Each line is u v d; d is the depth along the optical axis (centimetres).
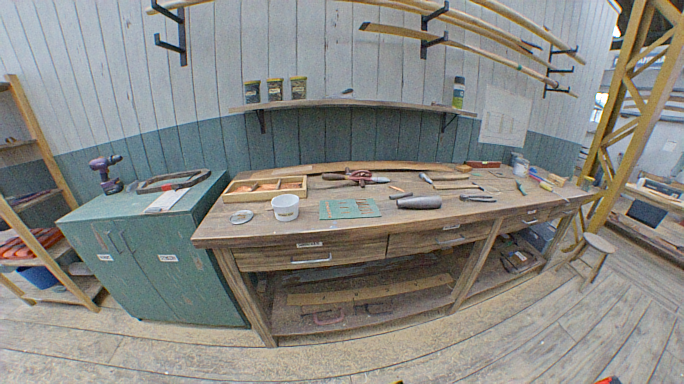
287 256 68.1
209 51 73.3
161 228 65.5
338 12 76.7
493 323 107.5
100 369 59.2
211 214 66.4
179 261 74.5
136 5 50.4
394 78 98.3
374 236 70.7
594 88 118.1
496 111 116.1
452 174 107.0
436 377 83.1
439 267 138.0
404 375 86.7
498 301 122.8
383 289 122.6
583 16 82.0
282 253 67.1
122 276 71.9
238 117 93.5
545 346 82.7
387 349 102.1
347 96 90.2
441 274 131.3
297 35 79.7
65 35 43.7
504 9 70.5
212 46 72.5
